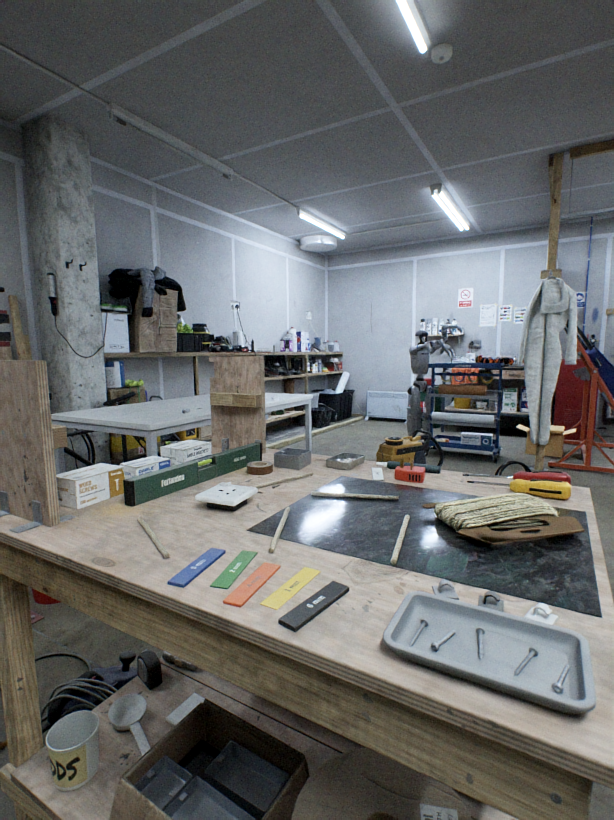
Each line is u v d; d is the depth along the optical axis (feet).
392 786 2.100
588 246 17.775
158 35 7.395
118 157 11.955
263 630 1.471
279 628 1.481
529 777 1.110
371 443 17.140
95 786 2.614
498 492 2.888
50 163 9.922
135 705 3.160
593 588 1.705
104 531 2.308
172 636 1.757
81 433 10.398
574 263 18.081
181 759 2.680
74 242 10.444
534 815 1.115
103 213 12.249
